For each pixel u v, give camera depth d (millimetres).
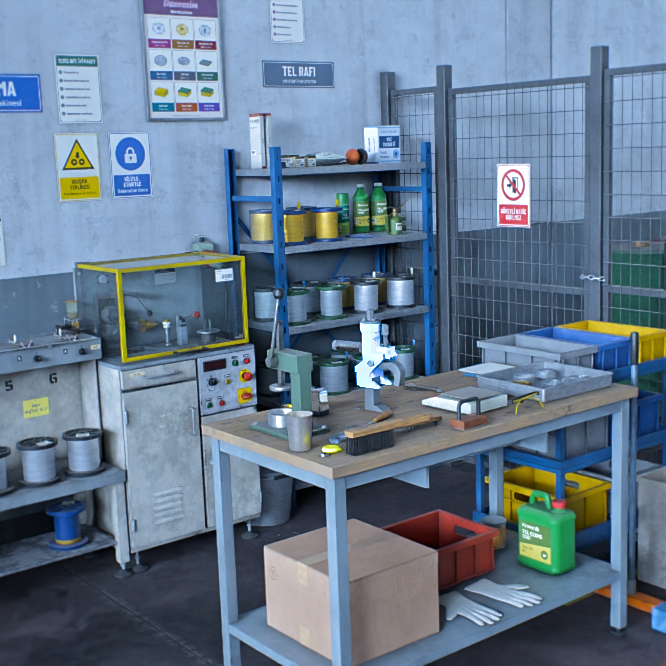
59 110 4650
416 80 5913
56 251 4717
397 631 3131
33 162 4608
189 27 4997
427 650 3126
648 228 7379
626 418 3571
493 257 6451
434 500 5190
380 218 5649
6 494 4039
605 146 4674
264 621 3359
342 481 2823
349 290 5508
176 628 3883
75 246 4770
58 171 4679
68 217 4735
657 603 3864
